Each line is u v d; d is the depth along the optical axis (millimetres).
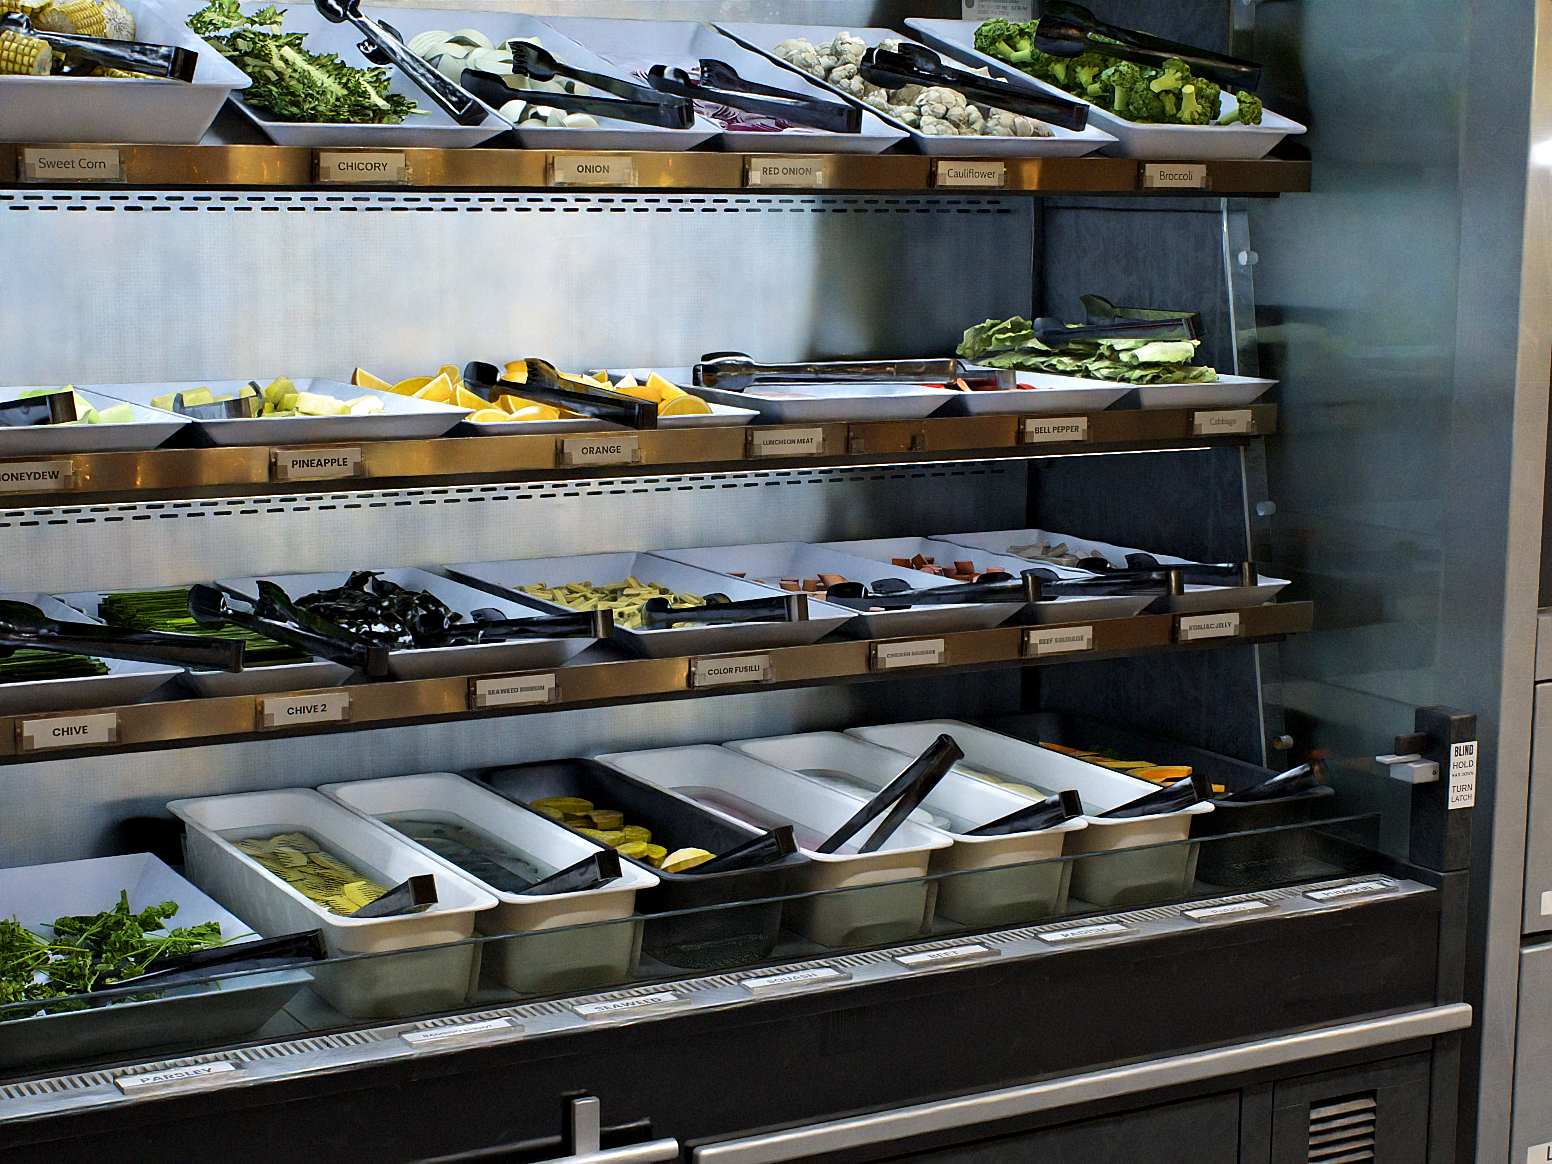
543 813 2783
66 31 2451
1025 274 3406
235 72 2341
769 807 2988
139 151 2316
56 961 2499
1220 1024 2725
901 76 2839
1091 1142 2666
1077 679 3405
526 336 3079
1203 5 3098
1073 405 2889
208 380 2903
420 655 2482
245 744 2981
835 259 3266
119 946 2433
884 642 2720
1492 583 2893
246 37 2543
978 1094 2577
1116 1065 2665
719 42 2992
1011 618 2899
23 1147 2127
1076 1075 2635
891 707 3396
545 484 3117
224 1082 2210
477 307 3045
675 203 3149
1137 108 2857
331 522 2994
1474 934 2953
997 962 2571
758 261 3214
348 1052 2288
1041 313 3421
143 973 2406
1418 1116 2883
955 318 3363
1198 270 3138
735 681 2637
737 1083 2449
